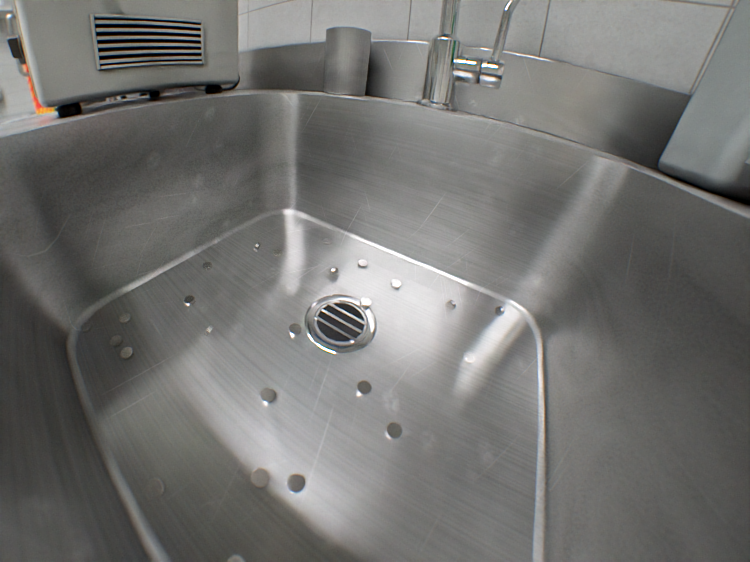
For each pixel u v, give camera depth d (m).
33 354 0.102
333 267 0.294
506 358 0.178
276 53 0.469
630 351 0.085
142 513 0.076
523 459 0.103
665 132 0.156
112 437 0.108
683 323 0.062
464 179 0.239
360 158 0.308
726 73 0.075
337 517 0.089
